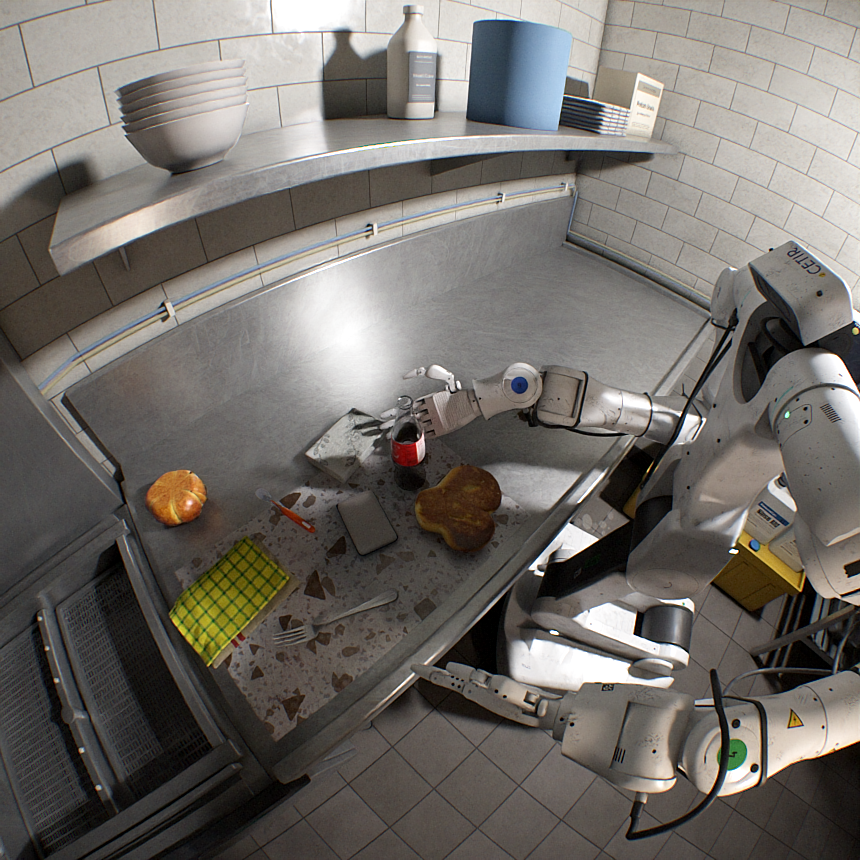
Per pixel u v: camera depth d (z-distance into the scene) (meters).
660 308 1.243
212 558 0.592
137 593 0.536
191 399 0.761
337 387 0.882
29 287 0.404
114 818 0.286
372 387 0.887
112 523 0.609
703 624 1.339
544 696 0.335
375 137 0.417
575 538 1.201
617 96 0.828
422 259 1.032
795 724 0.212
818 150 0.667
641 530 0.676
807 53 0.511
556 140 0.576
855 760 0.807
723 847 0.729
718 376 0.592
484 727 1.113
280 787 0.386
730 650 1.253
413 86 0.537
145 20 0.288
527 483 0.735
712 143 0.902
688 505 0.514
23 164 0.296
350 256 0.866
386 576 0.601
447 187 0.952
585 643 1.047
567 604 0.921
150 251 0.543
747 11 0.545
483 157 0.749
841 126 0.572
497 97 0.557
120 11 0.253
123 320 0.572
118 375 0.601
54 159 0.330
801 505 0.250
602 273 1.383
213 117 0.281
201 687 0.475
